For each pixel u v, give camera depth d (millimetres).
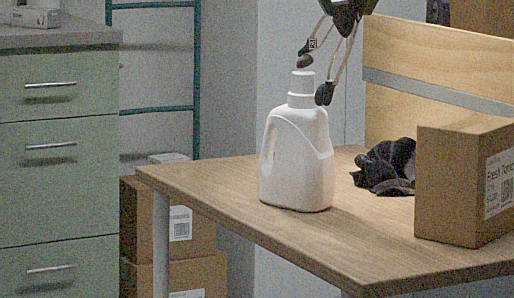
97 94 4077
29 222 4011
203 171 3120
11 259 3995
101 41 4042
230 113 4701
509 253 2511
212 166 3175
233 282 4747
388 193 2938
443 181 2553
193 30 4876
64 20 4293
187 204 2911
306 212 2772
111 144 4122
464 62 3084
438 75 3175
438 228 2570
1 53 3902
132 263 4425
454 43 3113
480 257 2480
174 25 4833
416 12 4836
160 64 4823
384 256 2470
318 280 4751
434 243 2565
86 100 4061
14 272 4005
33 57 3955
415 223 2599
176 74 4861
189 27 4866
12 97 3936
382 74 3383
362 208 2817
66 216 4072
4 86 3919
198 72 4677
